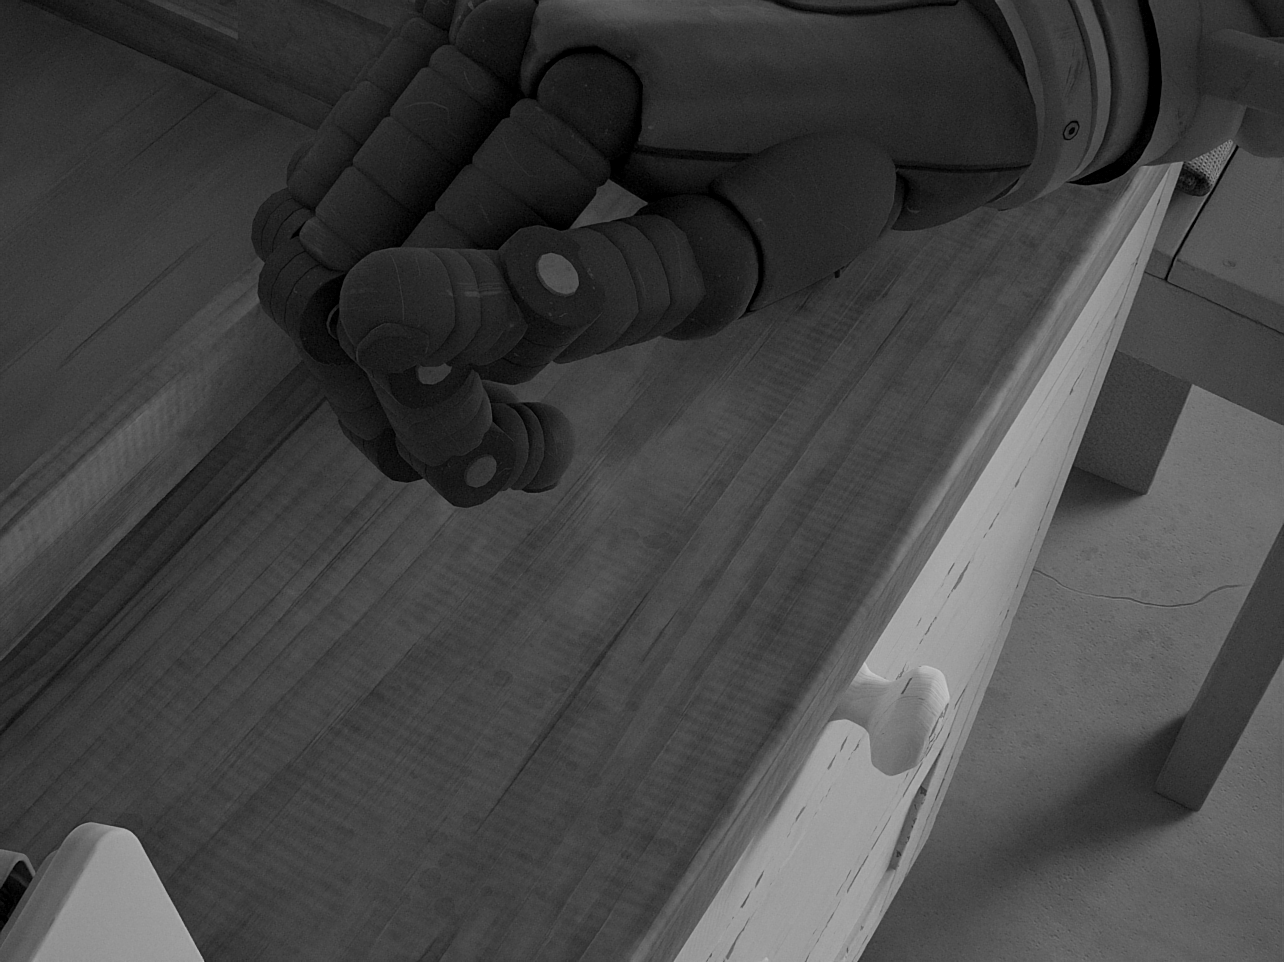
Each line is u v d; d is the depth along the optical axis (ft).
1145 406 5.392
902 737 2.119
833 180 1.072
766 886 2.353
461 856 1.482
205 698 1.550
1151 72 1.229
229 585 1.625
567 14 1.031
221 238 1.862
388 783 1.517
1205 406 5.875
